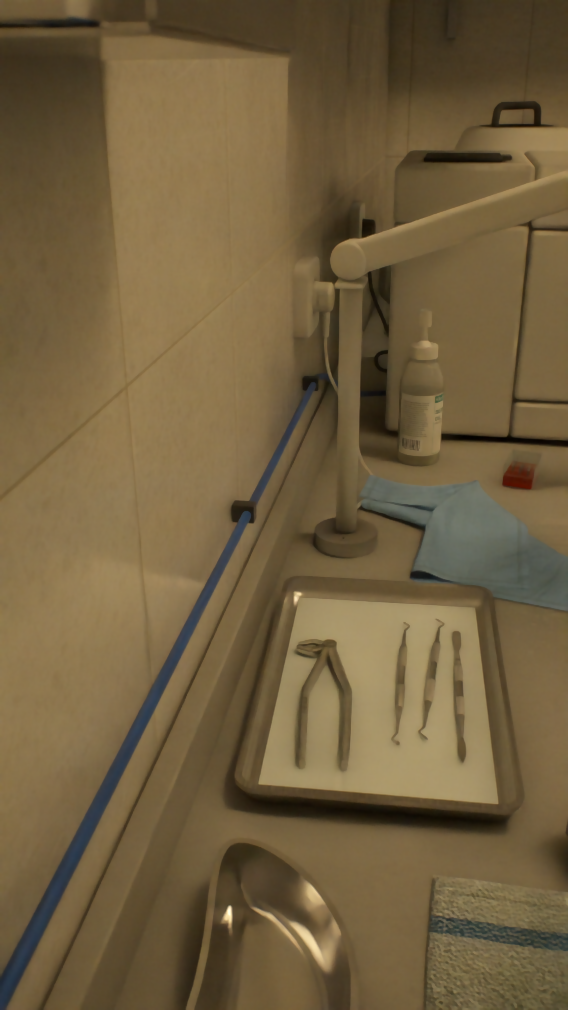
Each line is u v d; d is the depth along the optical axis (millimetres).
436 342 1195
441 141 2043
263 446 884
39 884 423
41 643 407
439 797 618
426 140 2048
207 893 552
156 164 518
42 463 396
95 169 432
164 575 587
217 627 743
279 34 366
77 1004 432
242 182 726
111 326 466
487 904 540
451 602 849
